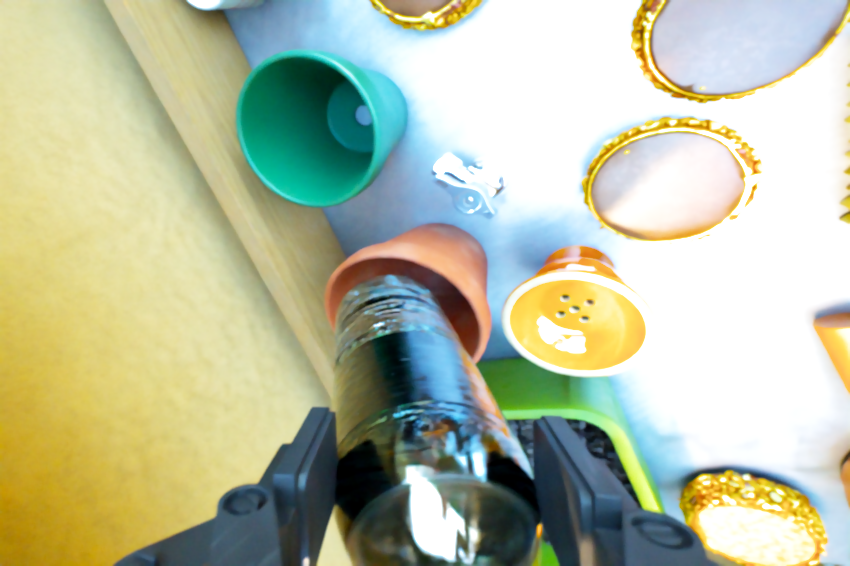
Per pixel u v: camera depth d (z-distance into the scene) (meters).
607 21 0.240
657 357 0.318
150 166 0.340
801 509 0.301
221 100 0.315
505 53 0.269
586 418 0.270
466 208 0.263
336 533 0.416
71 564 0.245
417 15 0.253
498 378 0.347
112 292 0.296
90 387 0.272
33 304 0.258
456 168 0.277
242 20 0.335
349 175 0.305
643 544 0.077
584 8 0.242
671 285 0.291
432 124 0.309
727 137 0.222
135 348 0.300
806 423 0.295
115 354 0.289
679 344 0.307
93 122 0.311
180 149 0.367
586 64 0.254
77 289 0.279
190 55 0.301
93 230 0.295
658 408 0.337
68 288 0.275
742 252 0.264
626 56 0.244
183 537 0.089
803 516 0.301
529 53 0.263
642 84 0.247
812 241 0.247
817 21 0.187
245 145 0.281
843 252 0.243
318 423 0.122
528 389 0.317
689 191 0.235
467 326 0.311
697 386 0.315
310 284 0.351
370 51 0.304
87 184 0.298
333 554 0.407
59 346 0.264
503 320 0.270
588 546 0.090
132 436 0.286
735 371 0.299
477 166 0.300
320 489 0.113
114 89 0.330
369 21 0.295
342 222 0.385
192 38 0.306
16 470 0.235
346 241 0.393
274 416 0.386
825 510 0.317
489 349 0.381
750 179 0.219
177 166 0.361
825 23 0.187
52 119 0.289
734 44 0.201
